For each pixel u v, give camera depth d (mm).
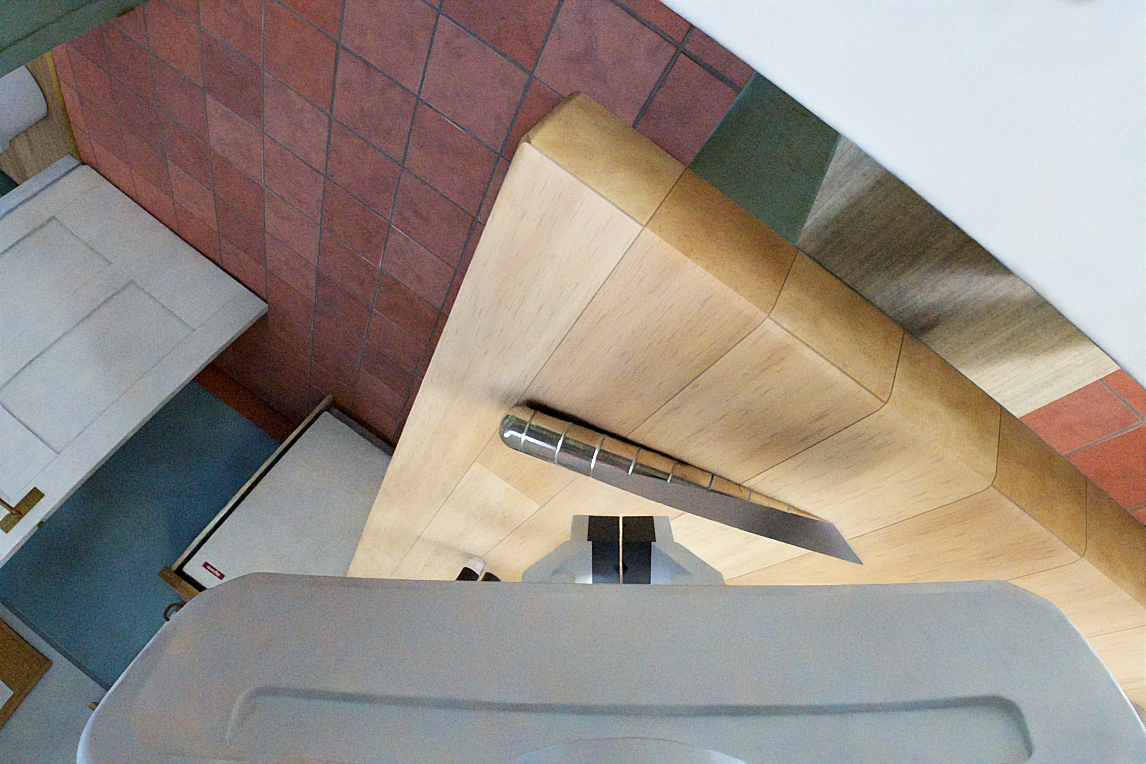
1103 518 191
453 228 1528
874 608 137
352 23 1234
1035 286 153
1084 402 1068
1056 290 150
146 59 1618
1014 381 861
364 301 1958
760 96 309
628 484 240
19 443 1740
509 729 111
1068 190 133
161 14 1464
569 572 173
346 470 2454
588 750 89
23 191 2099
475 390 274
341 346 2243
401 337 2003
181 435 2821
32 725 2088
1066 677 112
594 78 1088
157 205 2167
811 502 221
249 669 120
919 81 134
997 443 186
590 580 184
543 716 114
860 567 235
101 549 2482
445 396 290
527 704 115
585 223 180
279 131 1574
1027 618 130
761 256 183
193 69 1558
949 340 868
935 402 183
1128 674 205
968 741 104
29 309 1921
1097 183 129
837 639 128
